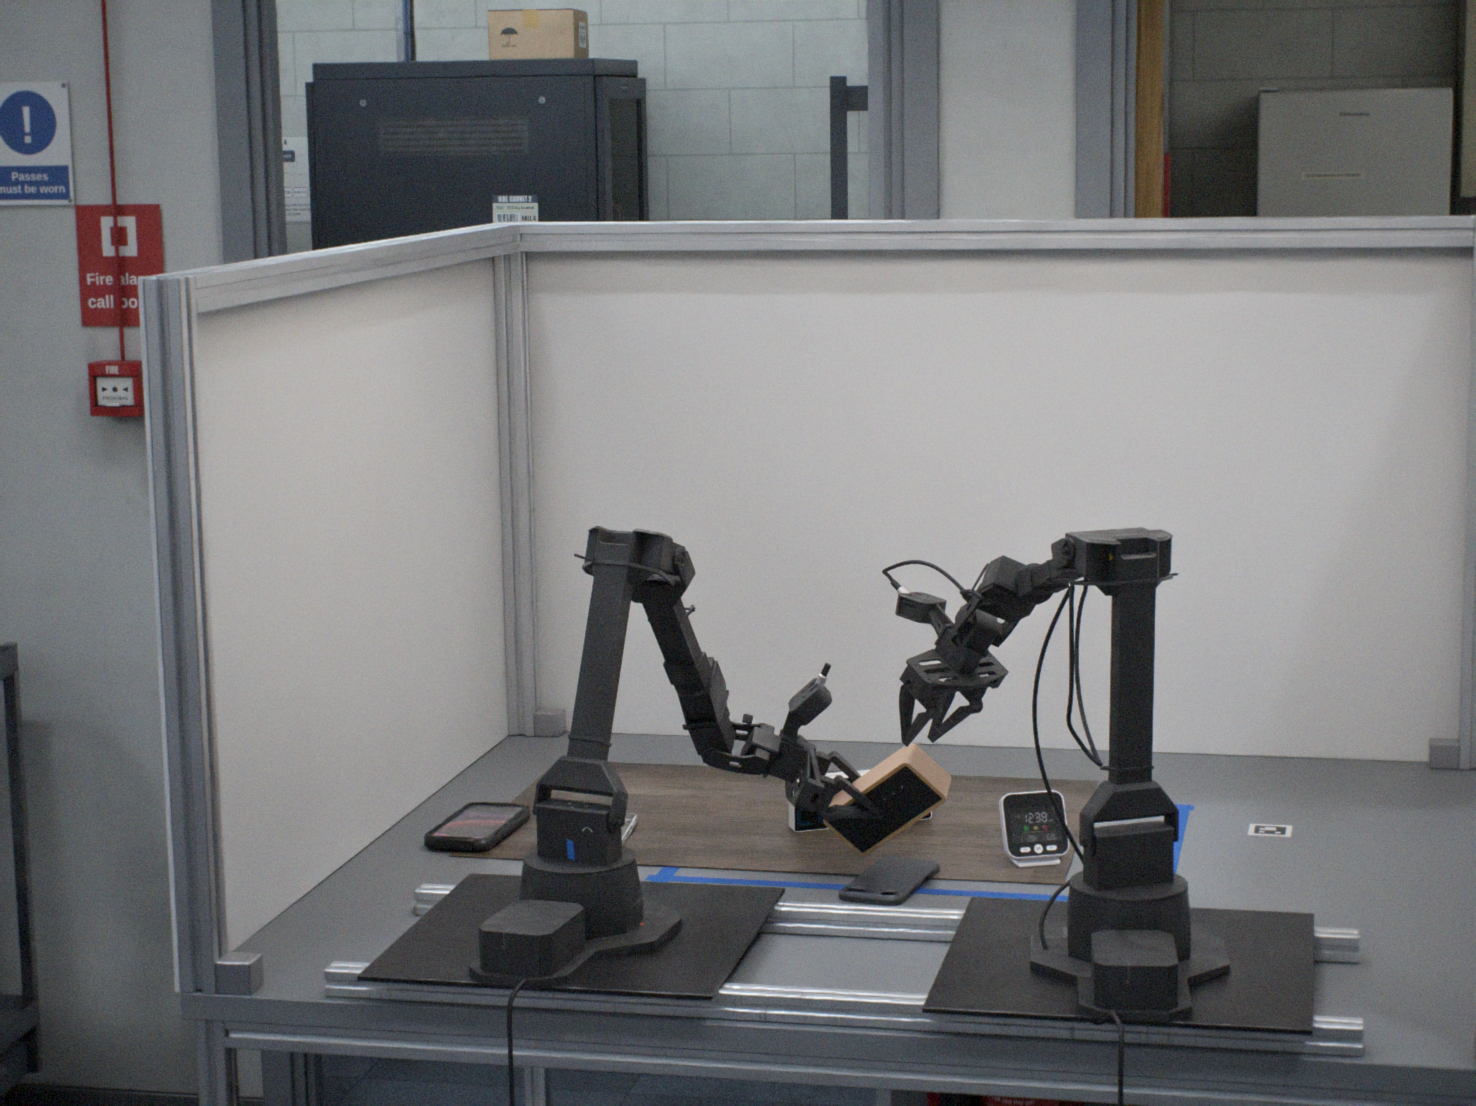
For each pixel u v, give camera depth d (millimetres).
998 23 4046
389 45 9384
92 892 4589
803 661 3908
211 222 4348
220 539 2926
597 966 2794
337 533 3275
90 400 4378
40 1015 4647
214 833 2833
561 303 3898
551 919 2779
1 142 4391
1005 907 2975
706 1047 2727
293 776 3149
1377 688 3737
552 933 2735
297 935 3035
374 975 2777
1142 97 4109
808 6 9072
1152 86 4104
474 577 3810
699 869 3271
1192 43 8841
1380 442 3681
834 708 3910
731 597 3915
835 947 2960
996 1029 2670
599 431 3917
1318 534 3719
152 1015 4604
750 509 3888
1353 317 3661
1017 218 4088
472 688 3811
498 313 3879
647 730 3977
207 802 2807
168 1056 4611
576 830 2884
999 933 2883
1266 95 8209
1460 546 3681
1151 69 4100
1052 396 3767
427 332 3590
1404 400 3665
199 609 2777
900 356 3804
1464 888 3143
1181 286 3704
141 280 2722
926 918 2971
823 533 3870
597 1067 2767
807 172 9165
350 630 3325
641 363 3887
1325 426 3693
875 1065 2702
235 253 4329
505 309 3880
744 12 9118
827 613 3888
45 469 4477
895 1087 2701
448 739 3710
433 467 3624
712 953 2830
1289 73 8795
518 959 2737
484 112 8552
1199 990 2689
